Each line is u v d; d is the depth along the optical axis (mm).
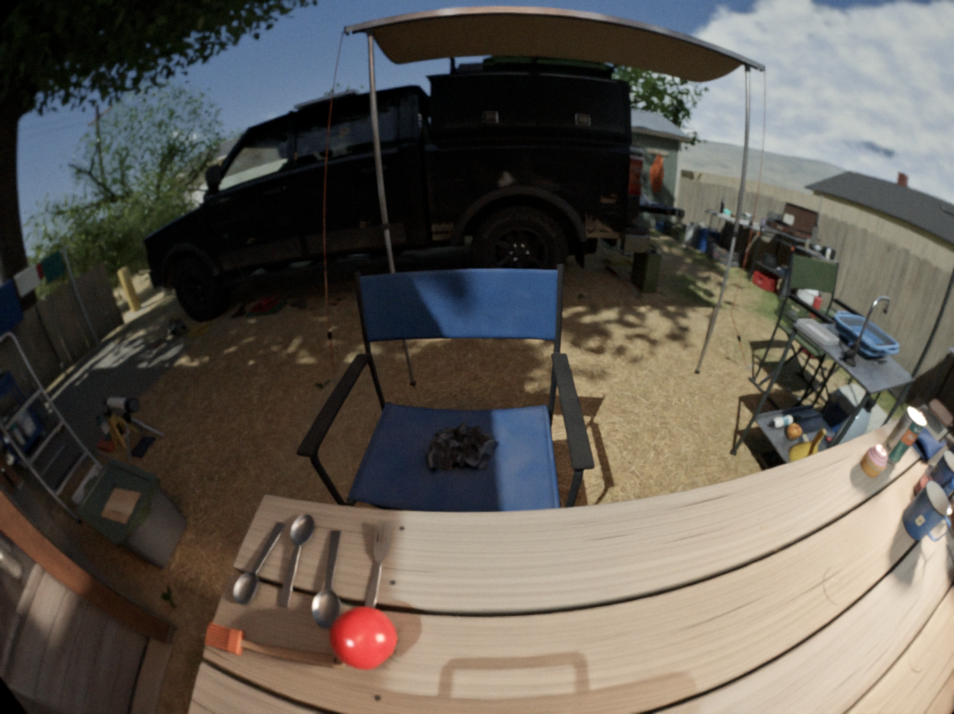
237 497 1133
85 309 2387
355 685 202
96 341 2595
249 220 2357
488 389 1812
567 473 1303
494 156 2211
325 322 2646
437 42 1075
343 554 346
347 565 333
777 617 205
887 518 229
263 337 2473
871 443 372
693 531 346
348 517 395
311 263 2809
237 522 1022
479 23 937
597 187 2324
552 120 2130
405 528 386
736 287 3206
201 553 851
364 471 803
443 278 878
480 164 2244
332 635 215
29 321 1287
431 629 271
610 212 2438
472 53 1262
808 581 225
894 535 196
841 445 397
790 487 362
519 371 1931
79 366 2175
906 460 294
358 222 2464
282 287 3635
